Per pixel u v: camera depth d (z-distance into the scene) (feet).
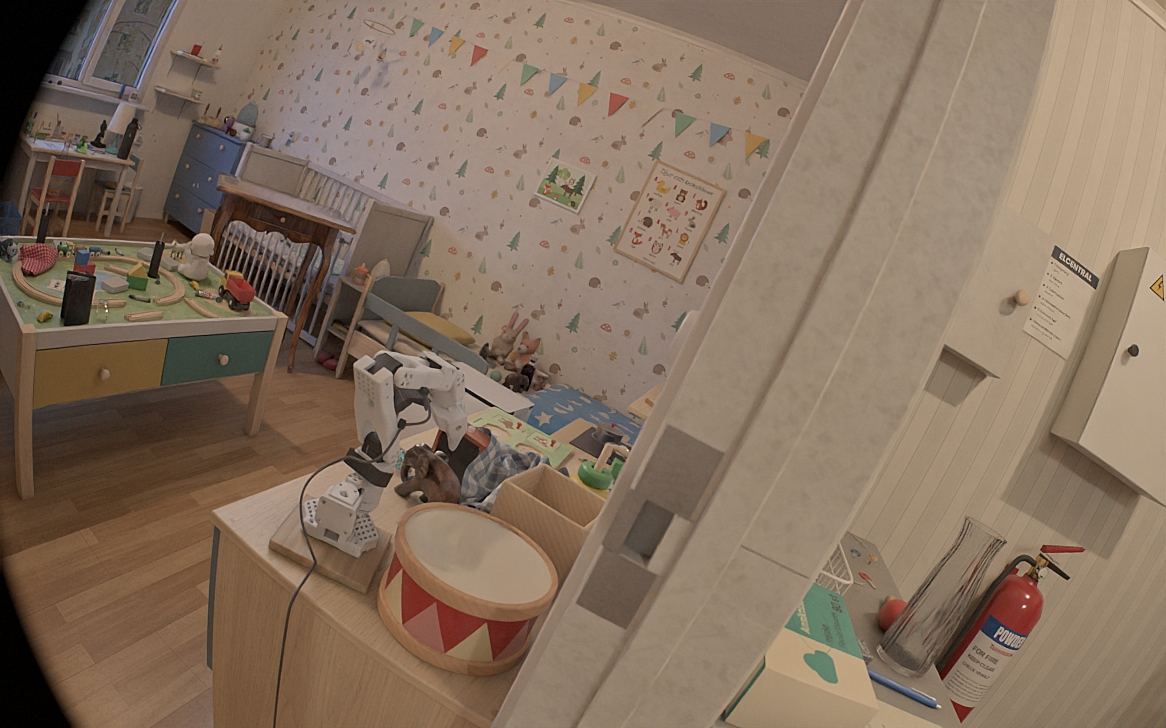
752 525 1.108
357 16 11.283
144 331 3.960
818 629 1.701
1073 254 3.423
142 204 10.619
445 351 8.758
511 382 9.437
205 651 3.185
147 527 3.814
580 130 10.674
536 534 2.713
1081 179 3.342
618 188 10.663
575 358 11.108
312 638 1.913
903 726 1.666
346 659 1.889
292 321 10.394
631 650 1.135
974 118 0.953
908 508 3.826
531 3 10.568
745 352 1.080
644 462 1.133
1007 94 0.932
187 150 10.943
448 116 11.101
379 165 11.474
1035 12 0.888
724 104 10.169
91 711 1.976
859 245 0.987
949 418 3.720
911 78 0.949
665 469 1.124
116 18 6.892
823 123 1.011
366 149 11.501
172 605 3.324
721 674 1.149
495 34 10.763
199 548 4.084
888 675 2.014
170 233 10.958
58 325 3.042
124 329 3.698
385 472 2.371
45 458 3.377
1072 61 3.224
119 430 4.567
